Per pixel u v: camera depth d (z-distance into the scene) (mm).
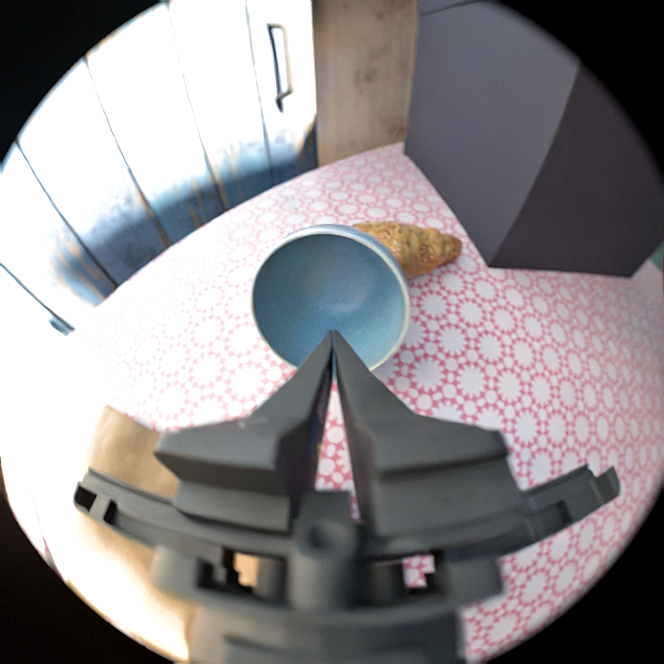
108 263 301
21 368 217
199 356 175
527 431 136
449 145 235
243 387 163
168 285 217
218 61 210
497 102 132
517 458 127
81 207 214
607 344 167
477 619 68
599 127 73
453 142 225
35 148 108
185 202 351
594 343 169
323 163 1593
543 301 197
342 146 1367
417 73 242
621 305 195
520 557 89
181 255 240
